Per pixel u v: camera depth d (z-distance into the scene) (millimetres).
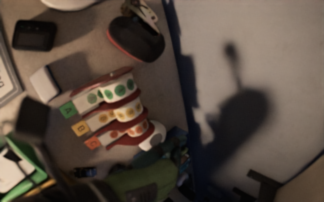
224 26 181
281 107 154
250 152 264
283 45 109
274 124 178
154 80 289
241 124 260
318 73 70
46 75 114
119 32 174
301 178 96
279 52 121
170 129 381
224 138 337
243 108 237
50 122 145
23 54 84
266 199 168
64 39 132
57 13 104
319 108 79
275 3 81
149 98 293
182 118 410
